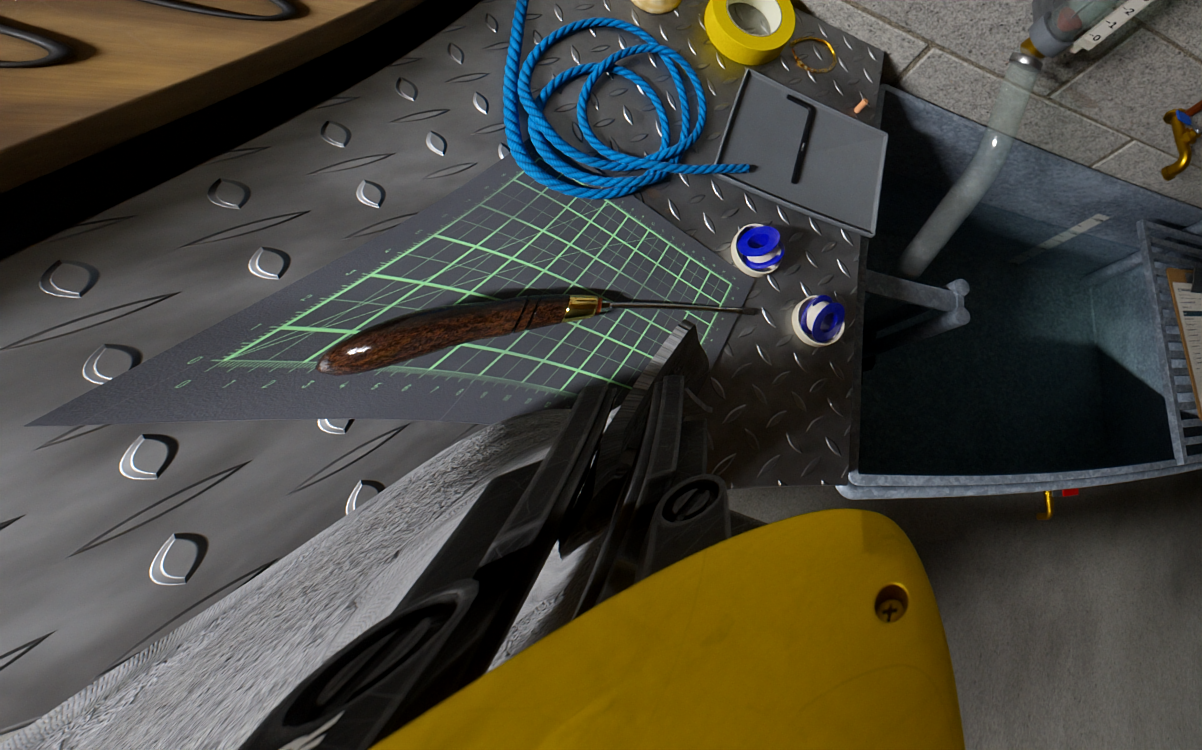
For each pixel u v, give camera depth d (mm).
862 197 679
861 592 71
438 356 330
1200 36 917
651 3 588
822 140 685
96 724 258
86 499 278
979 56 898
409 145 373
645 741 57
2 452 276
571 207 415
